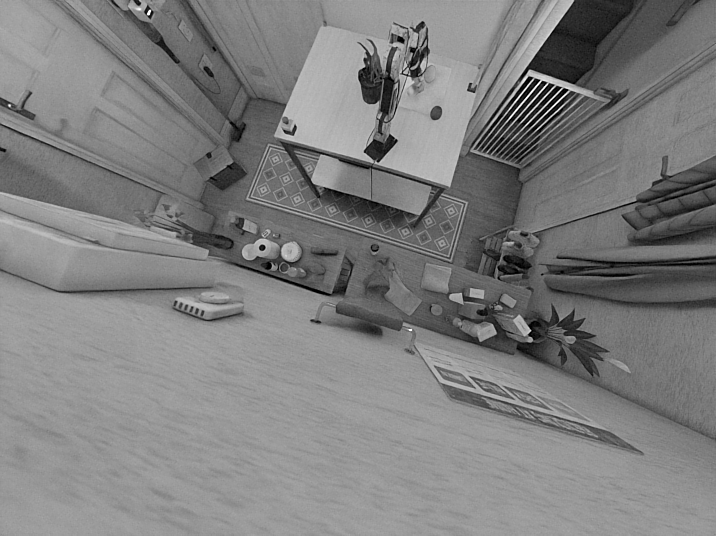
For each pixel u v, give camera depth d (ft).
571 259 3.098
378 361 1.147
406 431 0.618
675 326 1.995
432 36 3.144
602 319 2.712
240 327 0.997
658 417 1.762
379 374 0.979
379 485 0.415
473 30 2.907
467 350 2.289
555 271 3.324
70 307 0.665
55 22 2.621
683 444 1.216
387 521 0.350
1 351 0.416
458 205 5.854
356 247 5.787
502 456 0.622
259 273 3.303
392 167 3.242
